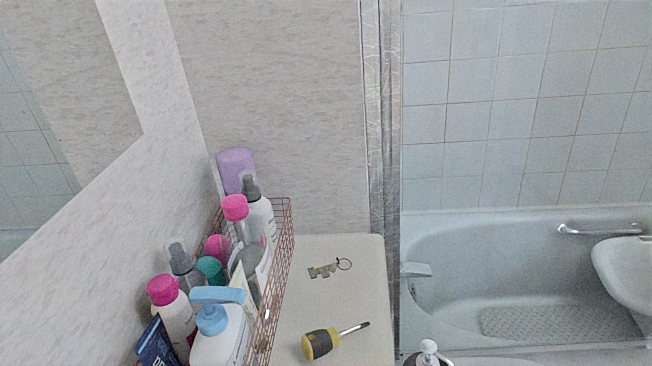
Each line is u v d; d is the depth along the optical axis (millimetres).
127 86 438
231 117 614
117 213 411
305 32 539
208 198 645
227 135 631
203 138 636
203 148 634
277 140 630
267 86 583
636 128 1388
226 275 592
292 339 543
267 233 574
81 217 360
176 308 431
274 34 543
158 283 424
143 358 391
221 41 553
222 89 590
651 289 1504
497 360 741
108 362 387
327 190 675
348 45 545
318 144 630
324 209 697
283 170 659
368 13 602
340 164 647
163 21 525
